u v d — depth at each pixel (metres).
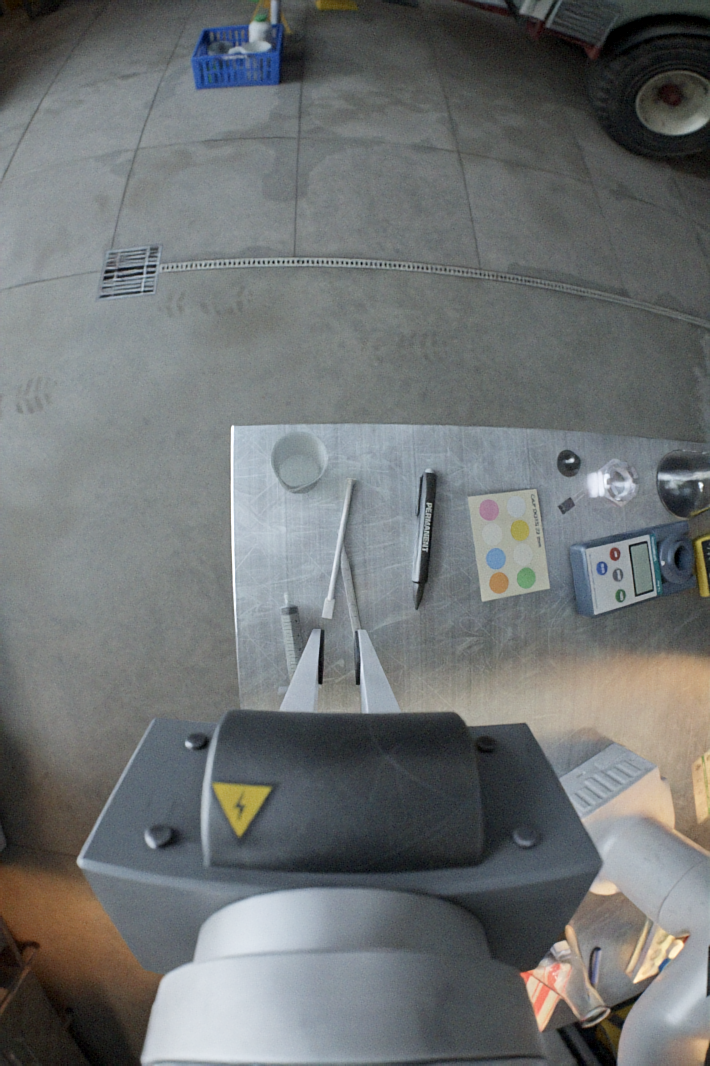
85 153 1.157
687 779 0.450
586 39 0.900
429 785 0.083
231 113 1.232
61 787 1.073
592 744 0.433
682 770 0.449
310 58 1.287
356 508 0.412
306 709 0.157
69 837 1.064
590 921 0.426
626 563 0.411
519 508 0.430
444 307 1.284
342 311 1.243
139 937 0.078
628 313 1.379
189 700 1.141
